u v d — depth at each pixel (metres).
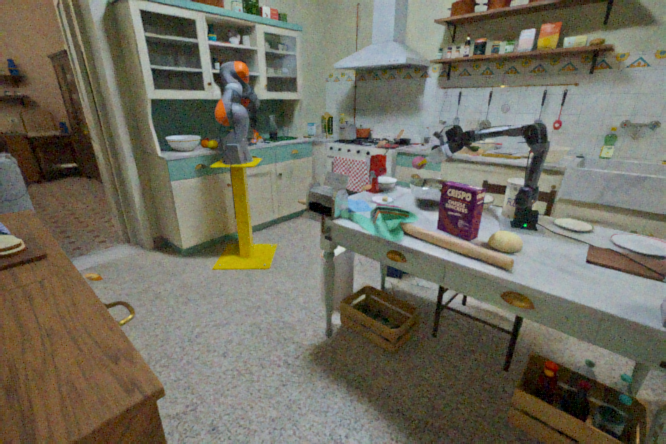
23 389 0.562
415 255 1.320
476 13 2.632
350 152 3.435
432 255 1.189
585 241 1.295
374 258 1.481
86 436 0.489
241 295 2.301
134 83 2.515
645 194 1.998
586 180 2.169
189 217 2.756
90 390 0.558
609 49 2.254
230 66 2.510
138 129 2.712
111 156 2.794
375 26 3.250
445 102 3.213
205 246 3.006
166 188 2.654
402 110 3.545
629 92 2.340
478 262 1.129
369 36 3.589
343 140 3.604
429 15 3.112
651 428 0.953
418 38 3.237
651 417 1.443
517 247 1.182
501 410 1.464
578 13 2.416
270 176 3.298
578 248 1.236
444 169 2.828
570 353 1.790
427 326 1.991
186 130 2.989
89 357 0.628
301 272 2.603
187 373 1.656
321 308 2.159
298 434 1.357
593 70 2.428
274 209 3.435
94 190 4.886
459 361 1.730
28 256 0.991
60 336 0.683
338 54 3.927
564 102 2.545
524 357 1.760
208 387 1.576
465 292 1.217
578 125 2.574
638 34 2.246
